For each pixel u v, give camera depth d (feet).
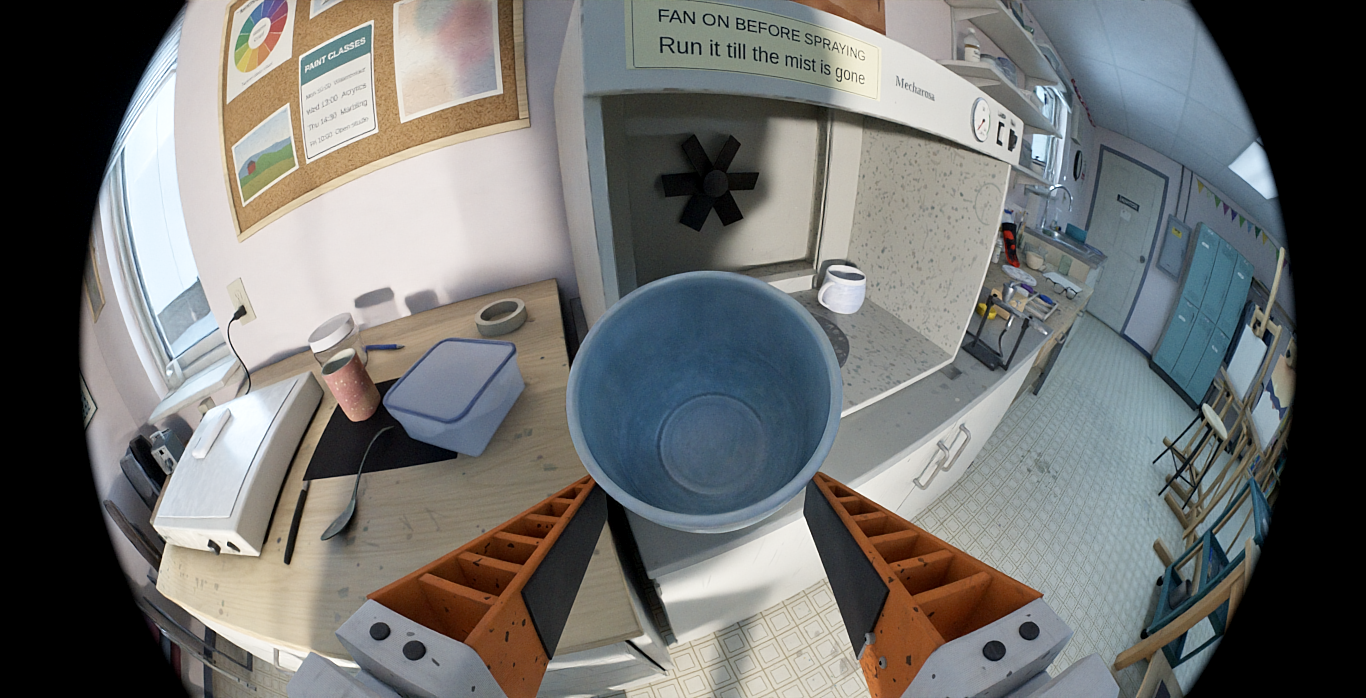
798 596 2.929
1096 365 5.439
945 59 2.513
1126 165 4.486
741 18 0.516
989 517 3.211
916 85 0.722
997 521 3.125
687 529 0.293
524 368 1.603
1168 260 3.677
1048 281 3.406
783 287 2.485
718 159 2.198
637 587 1.770
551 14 1.487
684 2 0.468
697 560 1.094
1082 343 6.346
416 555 0.782
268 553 0.534
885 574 0.181
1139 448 2.982
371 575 0.673
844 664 2.231
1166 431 2.854
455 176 1.850
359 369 1.188
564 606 0.233
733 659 2.432
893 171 1.894
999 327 2.204
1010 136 0.977
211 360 1.270
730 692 2.148
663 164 2.189
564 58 0.777
